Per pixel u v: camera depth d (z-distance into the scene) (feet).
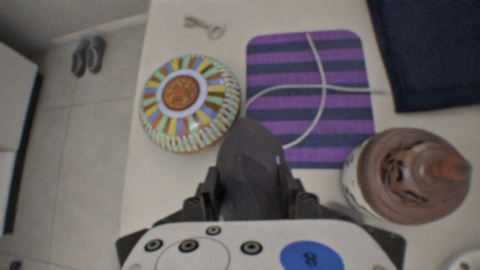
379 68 1.028
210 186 0.469
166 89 0.996
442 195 0.596
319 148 1.033
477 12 0.913
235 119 0.985
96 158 3.848
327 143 1.028
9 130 3.804
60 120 4.266
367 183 0.737
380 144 0.736
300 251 0.248
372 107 1.005
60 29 4.274
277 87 1.125
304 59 1.131
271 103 1.132
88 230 3.625
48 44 4.722
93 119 4.034
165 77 1.014
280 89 1.134
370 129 0.987
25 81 4.062
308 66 1.119
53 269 3.671
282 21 1.209
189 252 0.274
